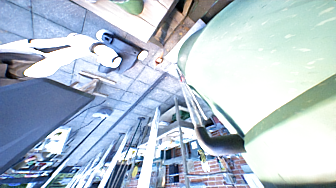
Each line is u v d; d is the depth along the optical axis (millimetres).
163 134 1151
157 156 2803
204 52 152
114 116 2064
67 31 911
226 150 76
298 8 53
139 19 292
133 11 253
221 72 103
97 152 4071
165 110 2010
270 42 61
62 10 803
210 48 137
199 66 165
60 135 1037
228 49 98
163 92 1606
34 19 834
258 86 63
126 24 299
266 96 58
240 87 78
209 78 130
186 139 1325
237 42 88
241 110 79
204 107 2015
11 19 825
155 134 1208
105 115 1751
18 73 314
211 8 580
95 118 2077
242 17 98
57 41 408
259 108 63
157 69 1275
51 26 876
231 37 99
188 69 228
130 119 2198
